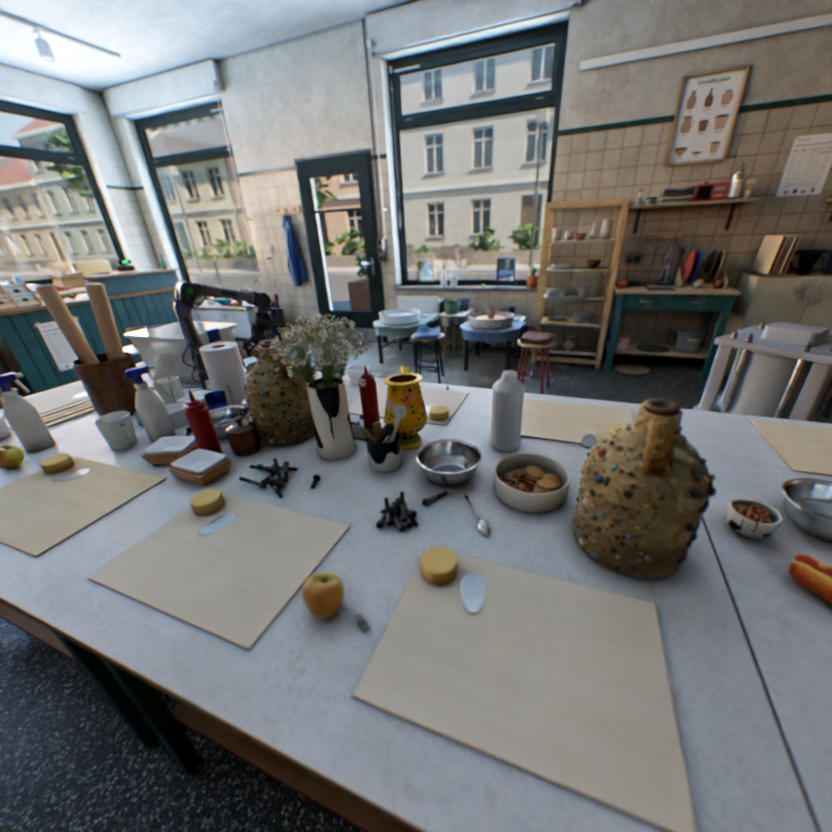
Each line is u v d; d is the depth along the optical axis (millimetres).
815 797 402
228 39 4031
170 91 4770
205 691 522
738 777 419
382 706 493
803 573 617
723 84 3073
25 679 1318
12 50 4053
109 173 5459
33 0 3268
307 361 1014
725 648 546
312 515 848
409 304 4802
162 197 5873
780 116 3038
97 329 3626
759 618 585
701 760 433
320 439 1038
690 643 554
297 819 971
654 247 3715
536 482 870
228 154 5125
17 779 1068
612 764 430
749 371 1725
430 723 474
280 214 5028
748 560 685
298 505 882
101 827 972
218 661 559
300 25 3832
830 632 560
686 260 3603
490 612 608
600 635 567
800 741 445
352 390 1537
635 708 479
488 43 3629
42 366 3289
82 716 1206
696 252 3612
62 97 4821
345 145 4360
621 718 470
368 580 680
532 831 387
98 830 967
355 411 1339
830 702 480
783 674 511
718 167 3300
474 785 422
